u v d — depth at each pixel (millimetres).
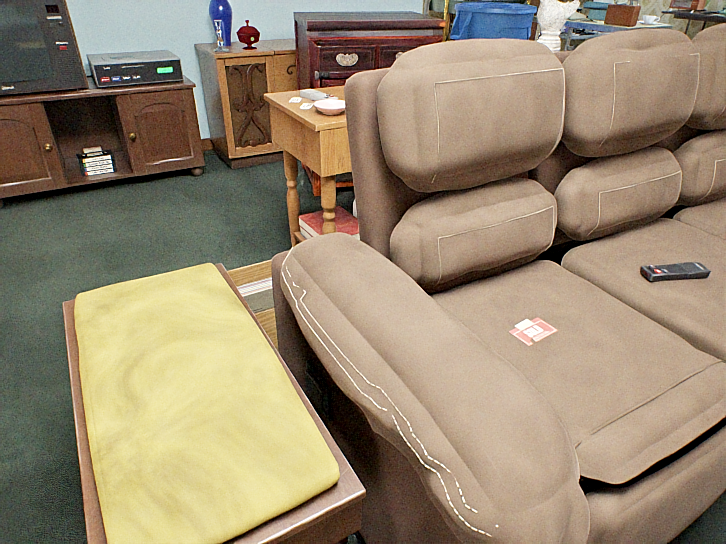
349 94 1145
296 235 2041
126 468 733
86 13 2825
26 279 2090
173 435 781
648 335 1098
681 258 1379
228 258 2263
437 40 2576
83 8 2807
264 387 875
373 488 958
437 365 725
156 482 714
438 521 749
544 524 626
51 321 1853
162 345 957
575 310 1168
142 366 909
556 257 1715
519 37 4172
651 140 1451
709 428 924
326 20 2408
